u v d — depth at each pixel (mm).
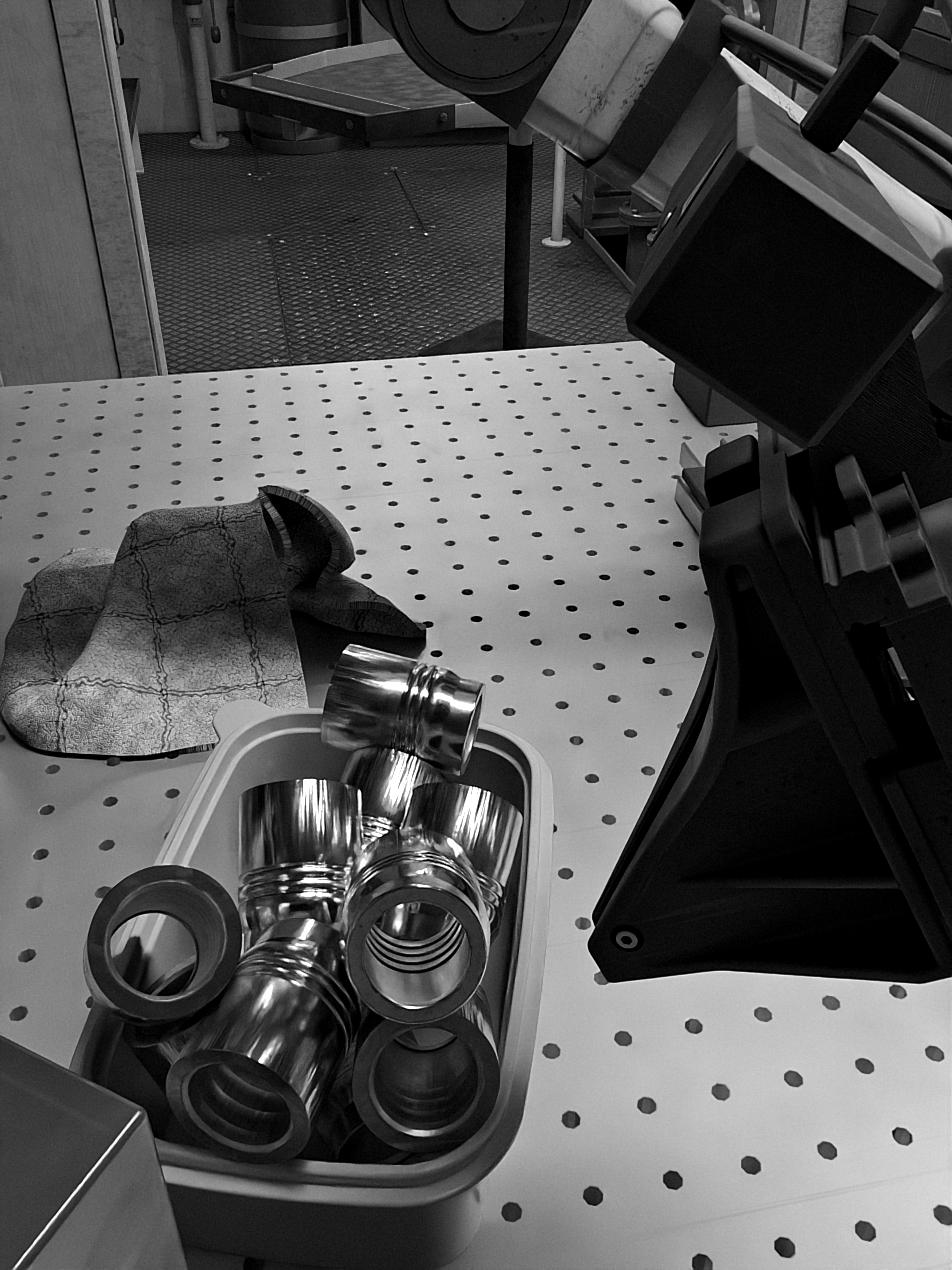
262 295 3268
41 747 519
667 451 762
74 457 750
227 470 737
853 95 197
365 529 680
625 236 3894
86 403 815
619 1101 385
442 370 866
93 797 499
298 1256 338
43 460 746
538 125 399
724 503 211
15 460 746
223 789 416
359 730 401
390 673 404
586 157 418
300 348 2963
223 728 439
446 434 780
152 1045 319
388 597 623
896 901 240
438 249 3602
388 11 355
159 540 582
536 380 852
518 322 2493
